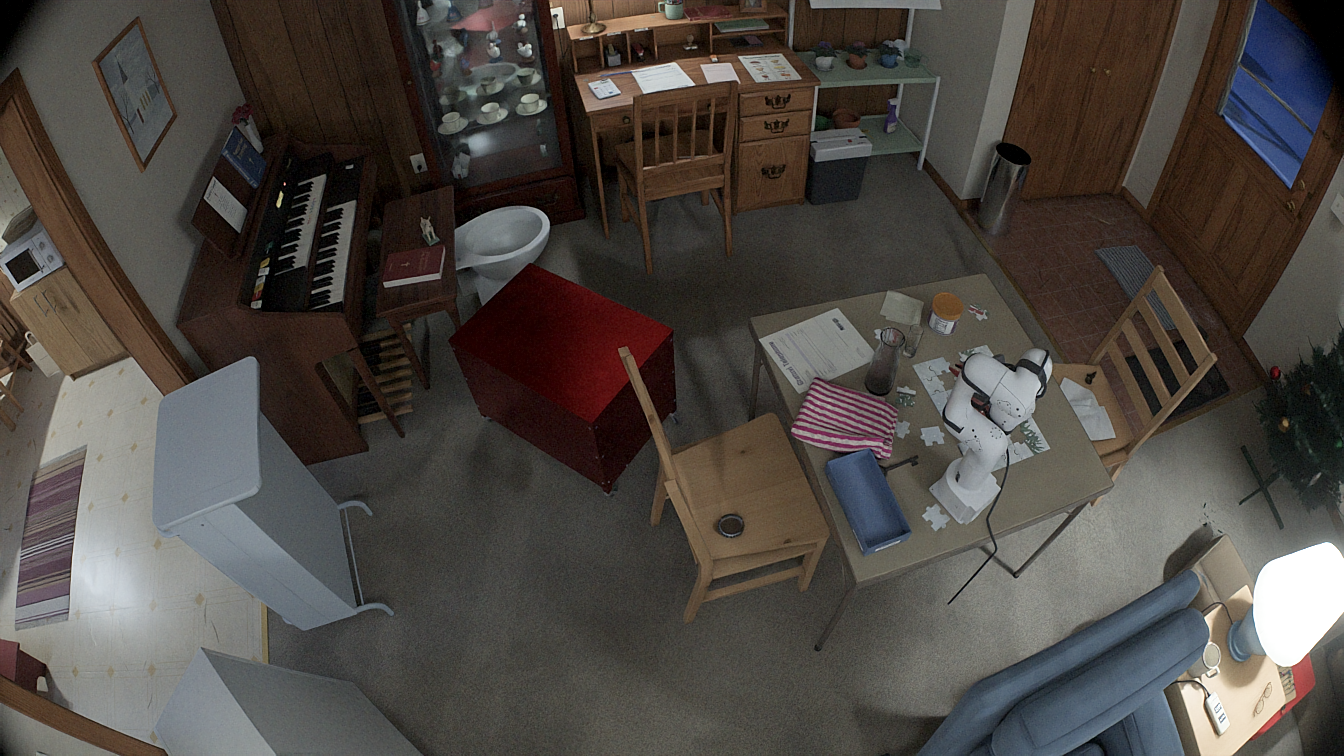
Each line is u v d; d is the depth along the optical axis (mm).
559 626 2243
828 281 3104
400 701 2081
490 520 2484
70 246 1367
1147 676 1014
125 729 1898
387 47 2718
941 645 2119
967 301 2059
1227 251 2740
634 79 2838
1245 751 1619
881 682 2066
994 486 1596
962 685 2027
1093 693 1016
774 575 2121
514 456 2640
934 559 1591
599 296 2384
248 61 2488
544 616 2265
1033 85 2781
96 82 1358
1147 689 1011
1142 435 1935
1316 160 1844
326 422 2469
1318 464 1699
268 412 2331
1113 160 3299
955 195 3372
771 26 2964
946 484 1620
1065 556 2257
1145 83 2819
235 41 2374
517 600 2301
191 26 2001
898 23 3207
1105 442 2022
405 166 3289
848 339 1982
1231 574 1953
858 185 3361
